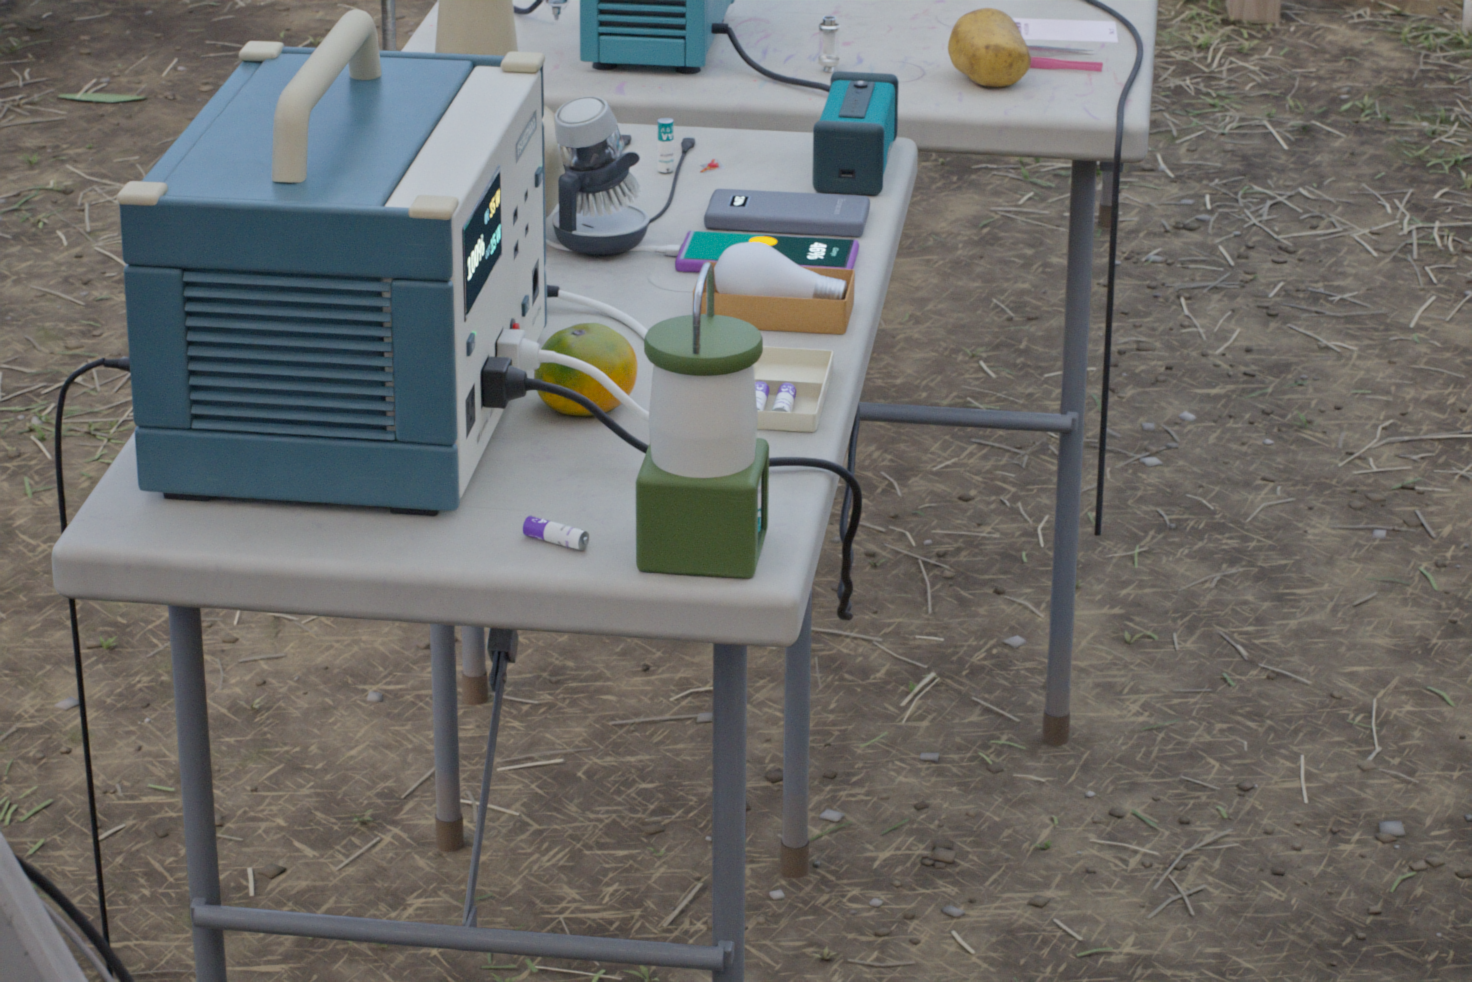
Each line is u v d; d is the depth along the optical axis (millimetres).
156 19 6102
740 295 2841
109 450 4428
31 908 1458
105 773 3675
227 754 3716
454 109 2638
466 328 2501
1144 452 4444
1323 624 4010
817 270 2898
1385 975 3334
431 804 3624
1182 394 4614
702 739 3756
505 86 2689
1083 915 3435
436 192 2472
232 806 3616
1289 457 4433
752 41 3556
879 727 3782
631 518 2526
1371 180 5385
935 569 4134
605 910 3439
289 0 6203
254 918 2691
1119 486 4350
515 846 3549
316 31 6035
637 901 3455
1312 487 4351
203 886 2710
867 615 4024
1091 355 4733
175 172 2498
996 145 3364
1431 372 4691
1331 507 4298
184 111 5643
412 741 3746
